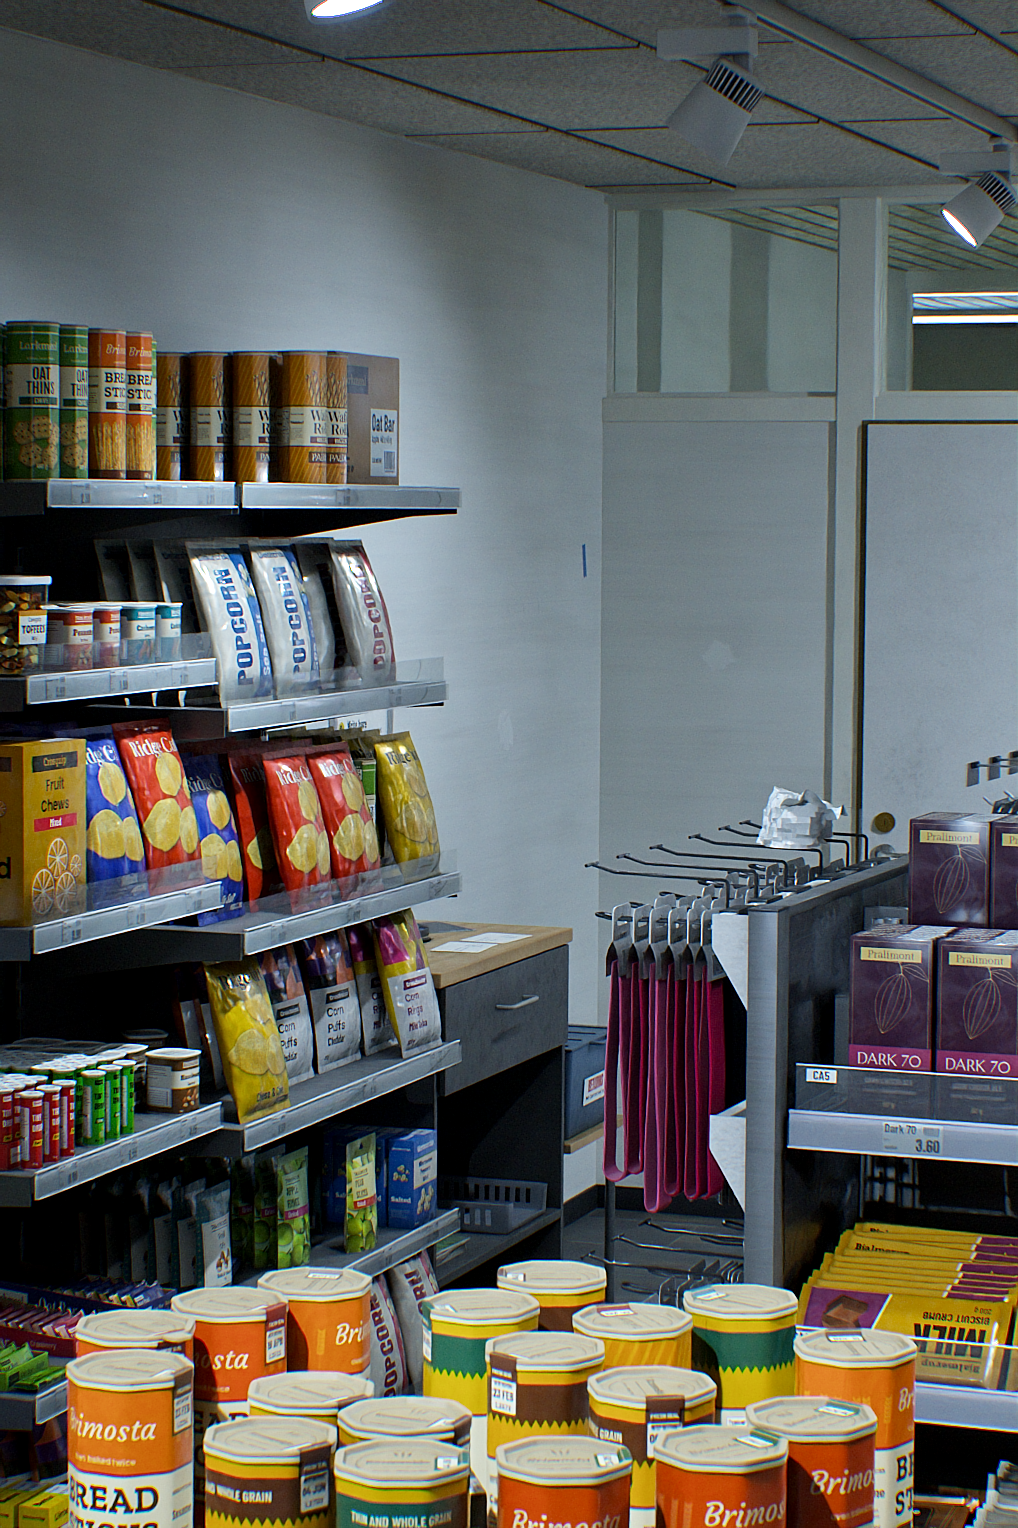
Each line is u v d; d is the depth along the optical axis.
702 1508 1.910
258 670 5.800
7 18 5.661
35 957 5.816
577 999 8.815
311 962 6.276
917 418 8.559
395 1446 1.941
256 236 6.791
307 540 6.352
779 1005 3.333
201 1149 5.734
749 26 5.241
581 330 8.670
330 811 6.154
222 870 5.806
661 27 5.731
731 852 8.815
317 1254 6.272
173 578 5.750
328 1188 6.544
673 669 8.834
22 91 5.864
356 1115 6.833
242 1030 5.777
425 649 7.728
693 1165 3.432
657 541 8.824
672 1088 3.437
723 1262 8.362
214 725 5.671
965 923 3.431
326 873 6.043
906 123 7.133
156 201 6.366
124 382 5.271
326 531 6.667
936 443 8.527
